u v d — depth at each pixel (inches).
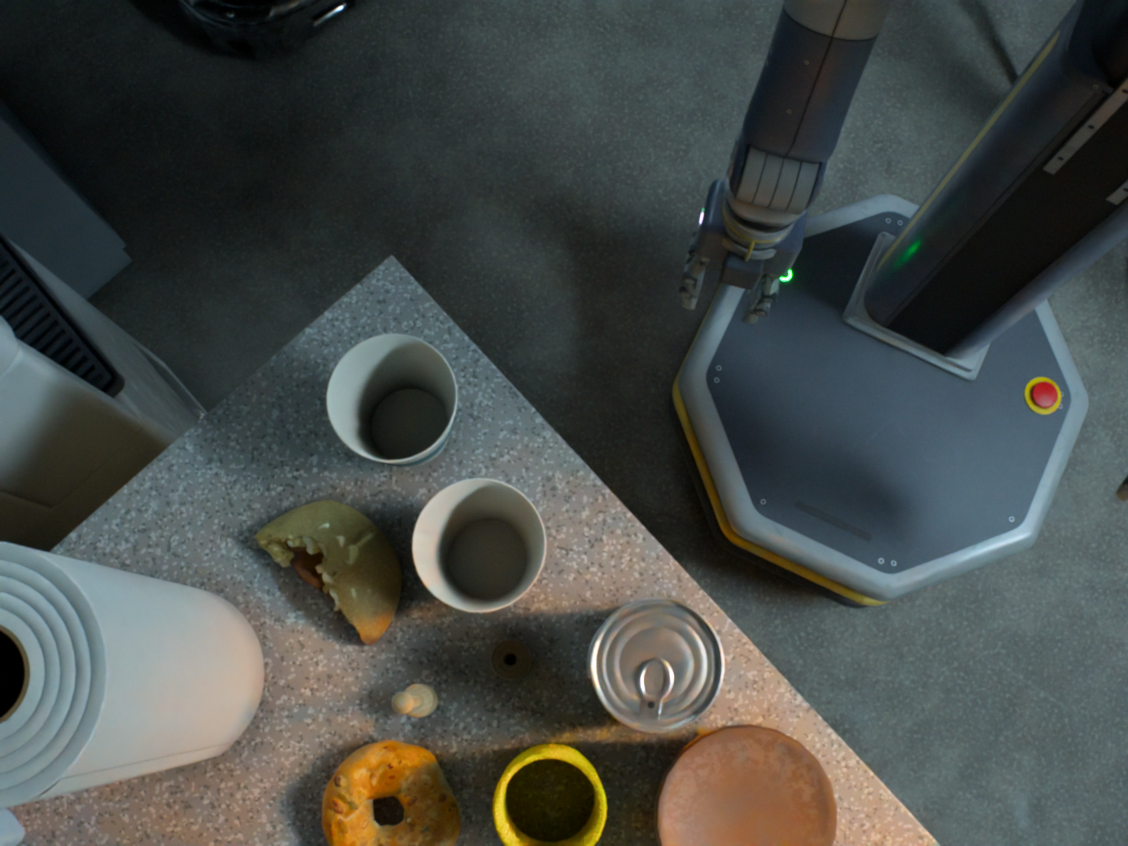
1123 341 70.08
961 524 57.62
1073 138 36.71
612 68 72.30
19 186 56.10
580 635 30.93
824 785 27.18
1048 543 67.88
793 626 66.74
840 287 59.54
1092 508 68.29
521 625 30.94
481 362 32.12
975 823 65.08
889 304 55.77
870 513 57.61
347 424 29.40
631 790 30.28
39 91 71.28
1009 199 42.14
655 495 67.84
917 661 66.56
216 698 26.35
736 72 72.45
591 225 70.52
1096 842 65.02
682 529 67.54
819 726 30.67
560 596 31.09
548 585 31.13
